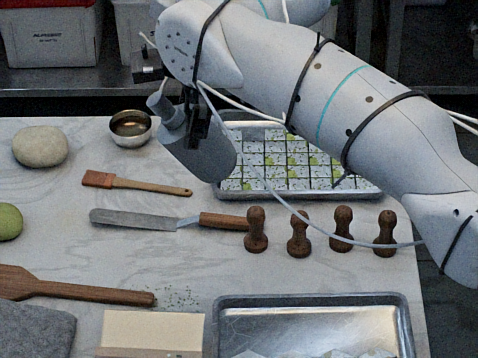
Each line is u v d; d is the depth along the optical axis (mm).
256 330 1823
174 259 1948
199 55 1224
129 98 3673
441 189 1097
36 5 3262
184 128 1574
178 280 1911
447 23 3590
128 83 3370
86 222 2017
